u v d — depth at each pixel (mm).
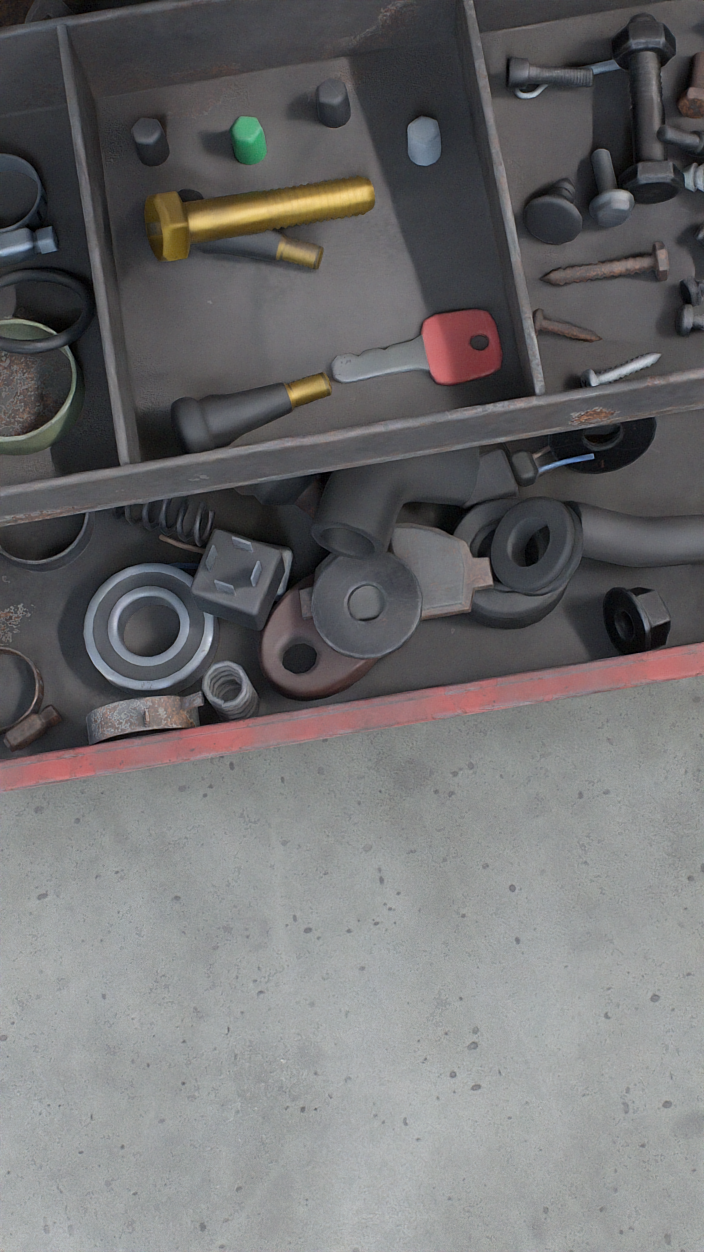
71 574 683
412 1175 747
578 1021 761
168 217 476
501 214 479
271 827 793
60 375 503
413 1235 740
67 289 510
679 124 515
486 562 645
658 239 504
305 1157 751
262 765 801
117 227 515
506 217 476
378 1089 757
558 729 798
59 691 669
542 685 621
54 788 803
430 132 504
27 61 504
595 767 792
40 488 470
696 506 676
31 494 473
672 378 468
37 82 515
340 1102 757
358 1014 767
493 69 523
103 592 664
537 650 663
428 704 621
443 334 497
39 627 677
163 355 503
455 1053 760
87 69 512
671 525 651
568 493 681
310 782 797
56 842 796
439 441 484
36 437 487
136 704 621
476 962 770
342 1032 765
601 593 668
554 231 500
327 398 496
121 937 782
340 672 649
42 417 499
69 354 491
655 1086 751
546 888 778
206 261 511
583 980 766
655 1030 758
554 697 620
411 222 510
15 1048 771
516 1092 754
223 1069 763
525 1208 740
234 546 639
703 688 799
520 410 471
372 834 789
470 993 767
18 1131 761
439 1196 744
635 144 501
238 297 507
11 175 522
